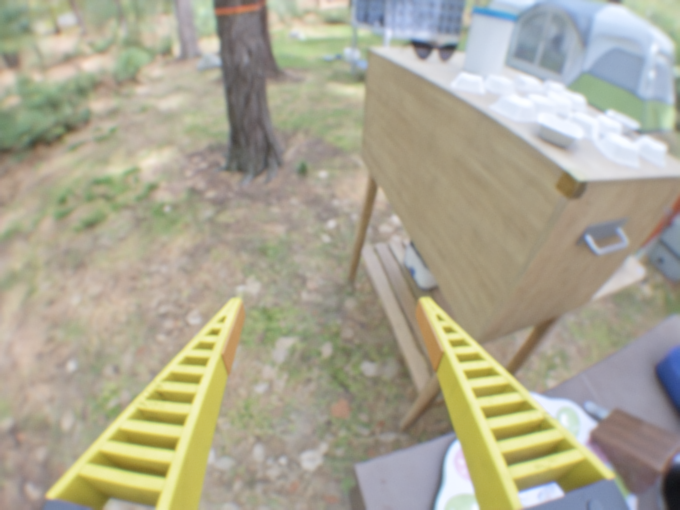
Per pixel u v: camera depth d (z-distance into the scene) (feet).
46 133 9.972
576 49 15.123
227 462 3.236
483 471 0.243
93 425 3.326
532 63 18.520
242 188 7.261
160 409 0.268
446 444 1.085
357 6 12.882
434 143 1.976
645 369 1.232
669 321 1.435
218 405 0.329
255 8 5.257
